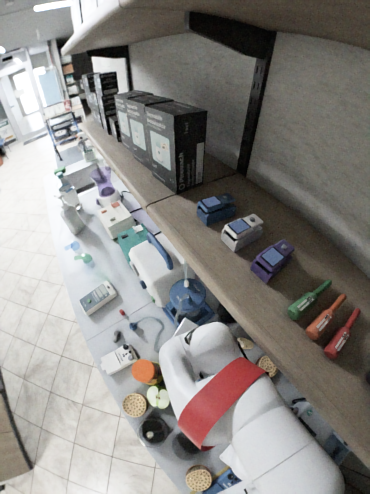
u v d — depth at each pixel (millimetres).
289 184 382
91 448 966
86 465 885
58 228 897
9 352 1206
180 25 214
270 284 289
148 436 423
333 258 332
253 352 666
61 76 3271
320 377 218
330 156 281
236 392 192
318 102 240
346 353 237
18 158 3188
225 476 414
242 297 273
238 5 106
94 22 145
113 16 123
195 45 322
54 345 1337
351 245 335
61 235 872
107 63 689
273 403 180
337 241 357
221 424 173
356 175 263
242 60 280
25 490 624
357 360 231
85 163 1289
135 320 688
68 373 1240
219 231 338
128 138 458
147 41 412
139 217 980
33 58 4286
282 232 353
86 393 1186
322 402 200
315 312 269
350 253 344
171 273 591
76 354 1334
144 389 561
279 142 343
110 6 105
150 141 344
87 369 1287
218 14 144
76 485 777
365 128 210
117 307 706
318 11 81
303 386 213
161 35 322
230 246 313
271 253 273
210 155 500
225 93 362
